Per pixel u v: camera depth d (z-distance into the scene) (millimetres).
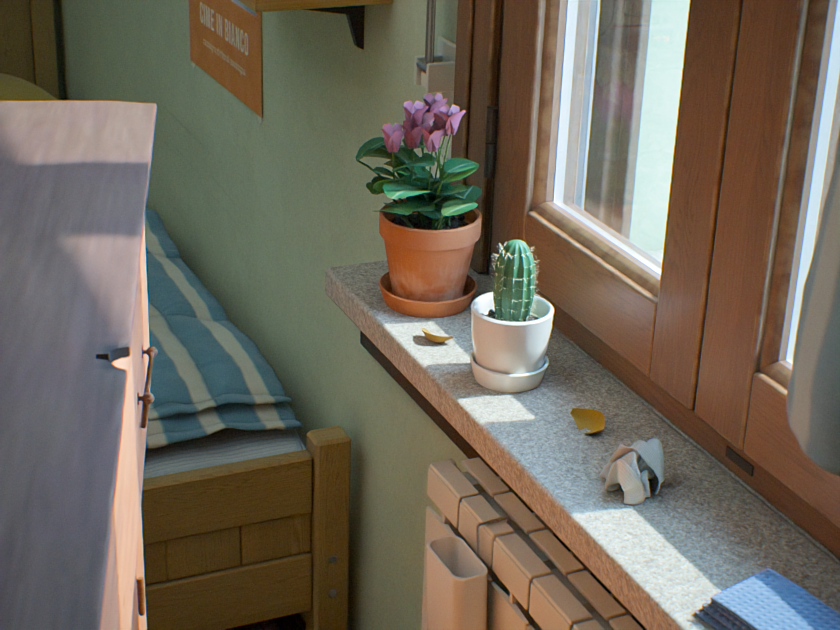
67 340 966
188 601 2241
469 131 1754
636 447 1341
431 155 1612
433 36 1764
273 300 2556
